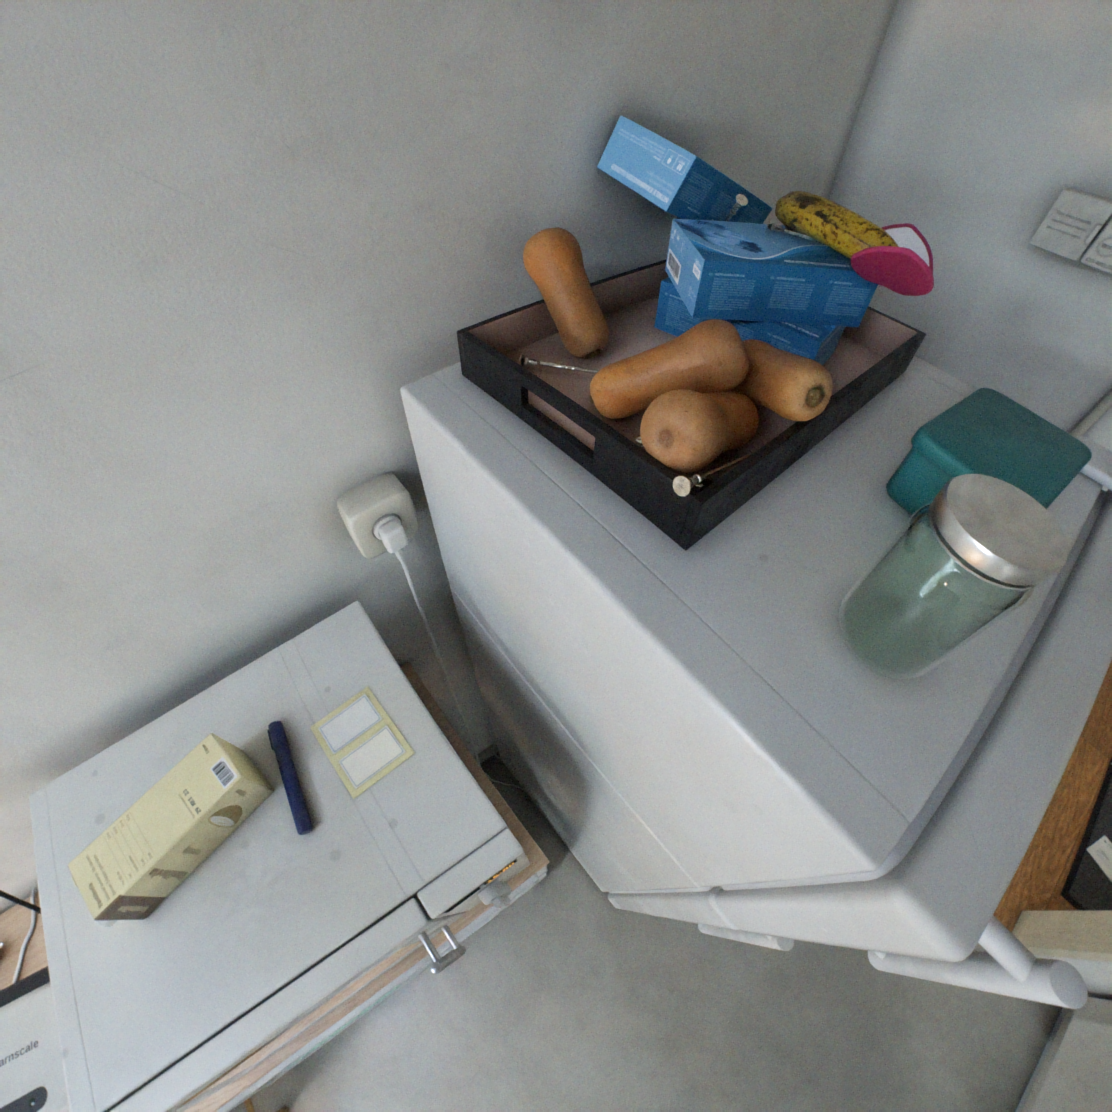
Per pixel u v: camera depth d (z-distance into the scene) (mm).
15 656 421
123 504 410
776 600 326
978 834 233
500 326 467
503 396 443
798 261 400
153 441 395
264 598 602
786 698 284
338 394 490
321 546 611
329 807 496
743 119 549
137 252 302
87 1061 346
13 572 376
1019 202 571
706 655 303
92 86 233
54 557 394
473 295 510
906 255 323
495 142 406
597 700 455
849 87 615
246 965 401
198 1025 369
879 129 656
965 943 204
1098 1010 984
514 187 449
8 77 210
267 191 329
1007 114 532
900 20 562
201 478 448
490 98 376
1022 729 267
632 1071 1104
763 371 370
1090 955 990
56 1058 458
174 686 589
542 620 468
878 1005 1163
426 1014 1186
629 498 374
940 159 617
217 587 542
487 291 517
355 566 675
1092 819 1414
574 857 1450
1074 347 600
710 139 543
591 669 426
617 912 1350
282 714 558
